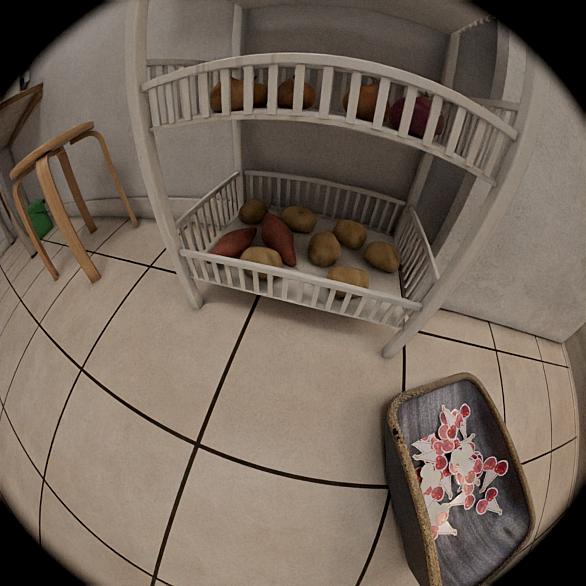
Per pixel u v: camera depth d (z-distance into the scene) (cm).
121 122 39.4
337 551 17.4
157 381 34.9
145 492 21.2
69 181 44.2
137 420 29.5
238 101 19.4
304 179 45.6
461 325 46.5
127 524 15.4
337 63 9.9
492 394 33.8
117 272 51.8
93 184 61.0
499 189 12.4
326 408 34.6
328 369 39.2
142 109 14.6
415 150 35.0
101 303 44.6
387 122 30.2
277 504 23.6
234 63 11.0
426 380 37.6
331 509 23.1
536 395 30.6
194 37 20.2
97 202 67.5
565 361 35.3
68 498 13.0
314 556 16.9
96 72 20.8
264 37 21.4
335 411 34.2
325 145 41.0
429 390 30.0
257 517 21.9
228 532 19.4
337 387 37.0
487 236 16.3
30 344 32.3
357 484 25.8
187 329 42.6
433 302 26.1
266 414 33.5
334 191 49.6
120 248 58.8
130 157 50.4
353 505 23.3
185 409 32.5
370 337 43.8
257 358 39.9
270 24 18.3
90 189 63.5
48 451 17.9
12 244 69.5
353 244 43.5
